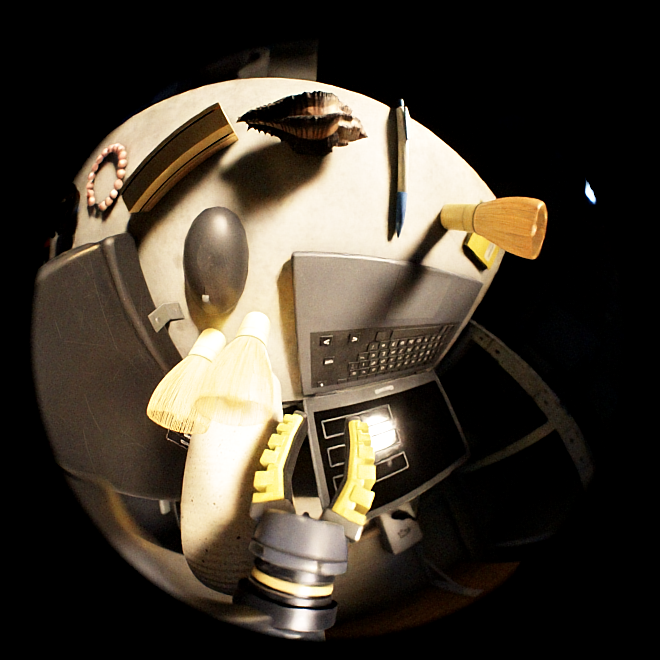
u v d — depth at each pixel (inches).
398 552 5.08
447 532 6.11
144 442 2.48
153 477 2.20
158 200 2.14
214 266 3.31
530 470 7.65
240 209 3.46
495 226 2.66
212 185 2.68
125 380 2.35
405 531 6.71
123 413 2.01
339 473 7.08
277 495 2.26
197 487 2.65
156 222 2.57
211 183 2.63
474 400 20.66
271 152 2.57
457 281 6.58
